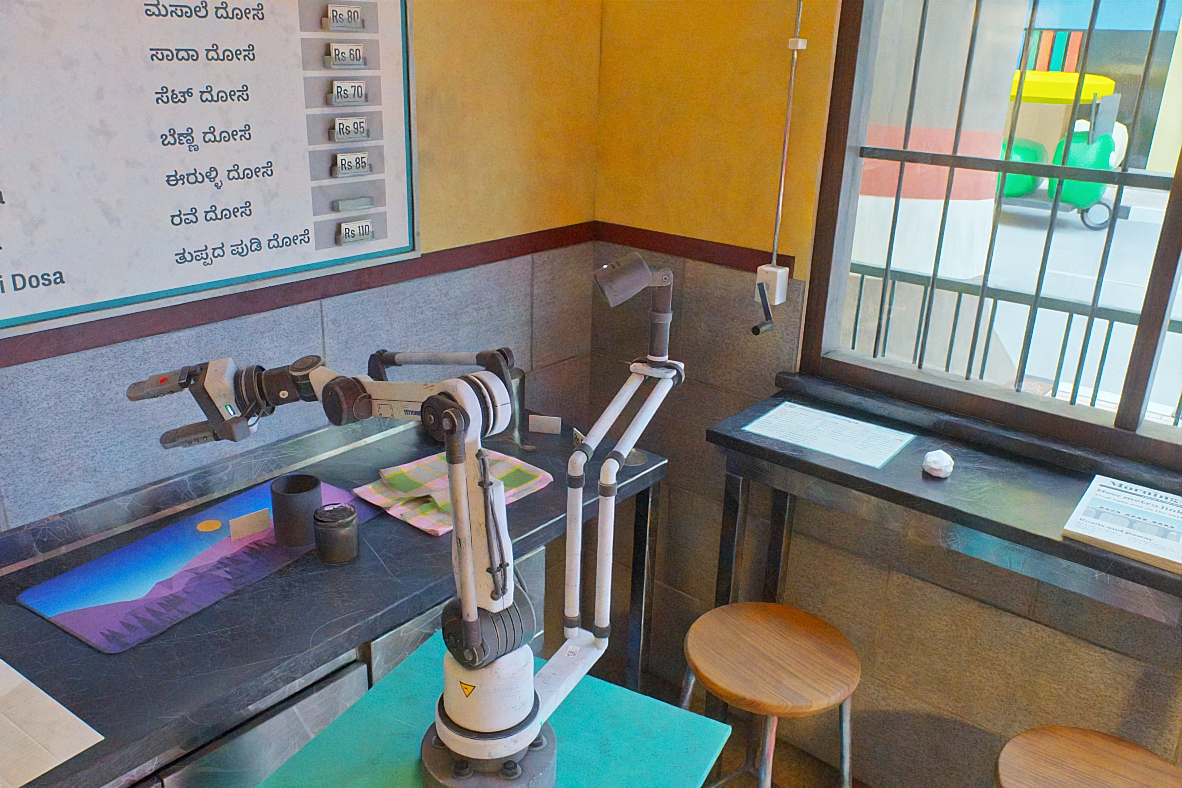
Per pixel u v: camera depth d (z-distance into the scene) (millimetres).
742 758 2435
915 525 1772
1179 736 1857
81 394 1550
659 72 2235
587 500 1792
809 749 2450
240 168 1653
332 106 1763
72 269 1479
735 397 2322
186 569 1519
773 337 2212
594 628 1212
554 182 2311
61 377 1519
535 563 1705
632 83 2291
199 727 1227
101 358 1561
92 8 1409
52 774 1105
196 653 1323
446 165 2034
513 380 2058
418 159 1972
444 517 1704
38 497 1538
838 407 2120
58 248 1455
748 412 2076
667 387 1316
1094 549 1554
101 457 1602
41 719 1190
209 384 1194
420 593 1489
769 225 2151
